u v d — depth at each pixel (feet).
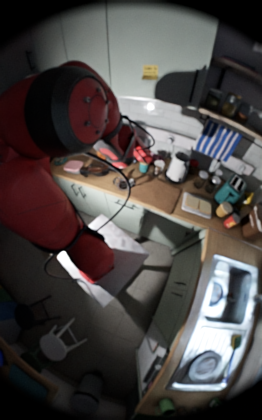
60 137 0.274
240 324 1.396
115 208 3.860
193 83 1.111
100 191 3.346
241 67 0.703
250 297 1.633
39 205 0.425
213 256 2.175
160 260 4.936
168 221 3.217
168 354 1.492
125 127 1.297
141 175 3.233
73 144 0.321
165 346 1.794
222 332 1.389
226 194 2.472
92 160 3.598
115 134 0.896
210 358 1.120
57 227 0.563
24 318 2.402
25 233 0.439
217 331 1.422
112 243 2.249
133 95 1.700
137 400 1.331
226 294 2.145
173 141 3.014
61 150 0.323
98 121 0.331
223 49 0.774
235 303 1.920
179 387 0.852
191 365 1.094
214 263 2.104
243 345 1.101
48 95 0.186
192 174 3.325
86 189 3.579
